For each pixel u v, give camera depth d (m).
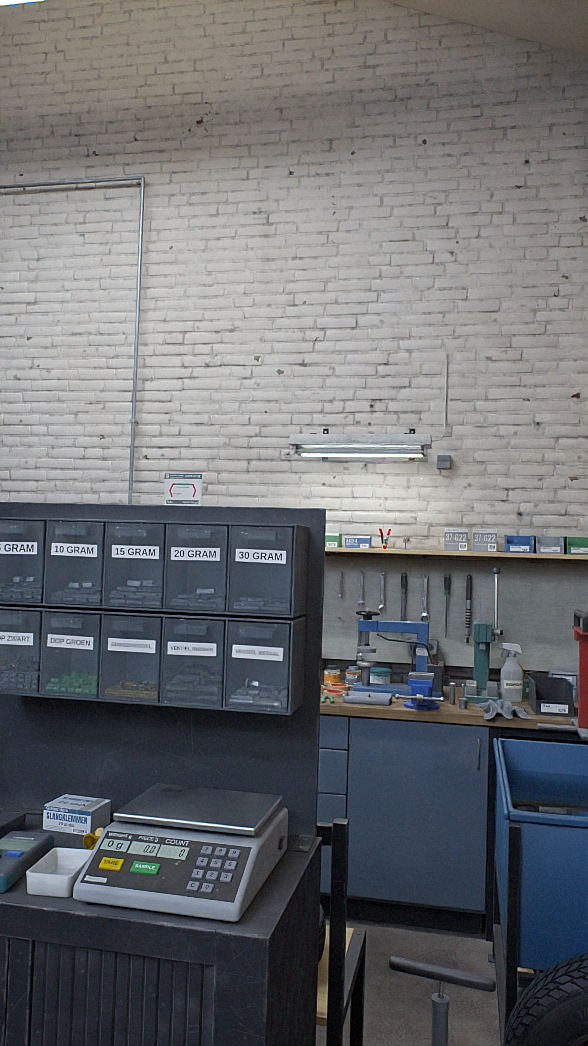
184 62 4.476
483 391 4.065
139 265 4.396
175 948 1.166
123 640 1.499
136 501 4.411
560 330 4.004
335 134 4.282
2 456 4.589
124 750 1.622
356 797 3.413
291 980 1.296
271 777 1.560
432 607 4.048
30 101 4.657
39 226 4.611
